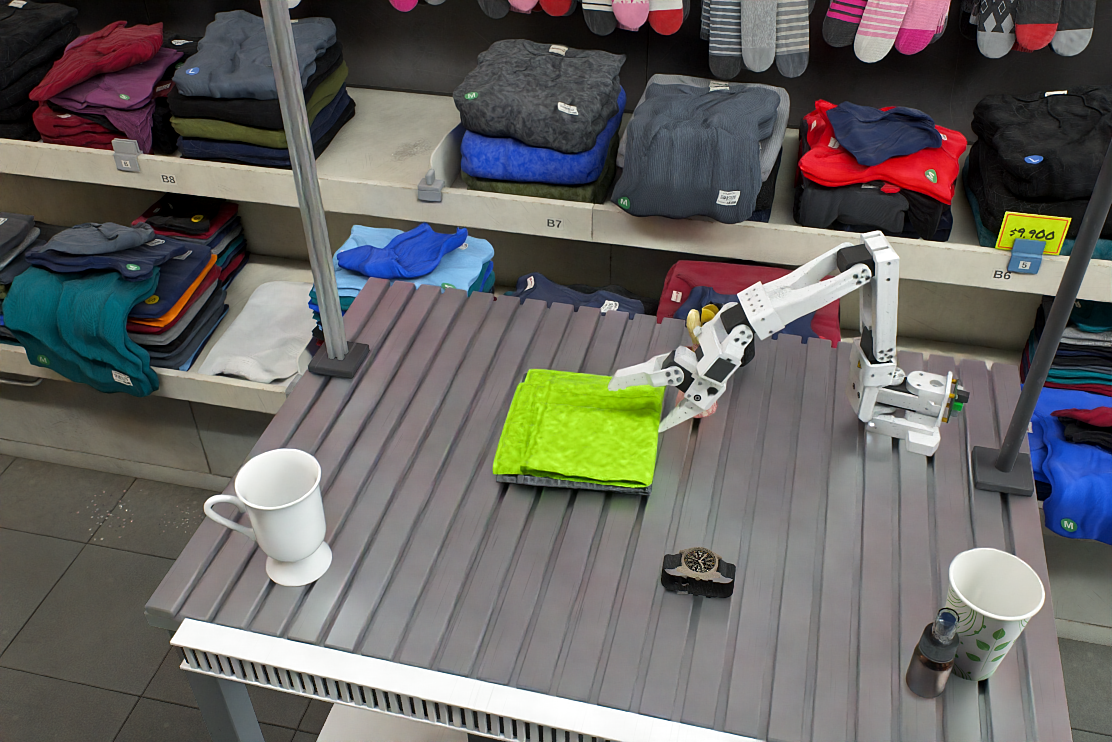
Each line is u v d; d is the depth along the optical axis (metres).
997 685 0.961
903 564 1.072
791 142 2.155
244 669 1.015
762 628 1.012
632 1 1.870
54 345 1.915
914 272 1.787
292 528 1.003
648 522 1.120
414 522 1.129
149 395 2.103
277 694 1.860
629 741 0.923
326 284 1.249
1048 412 1.805
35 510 2.212
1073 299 1.008
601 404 1.234
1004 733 0.923
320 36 2.099
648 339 1.369
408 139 2.181
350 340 1.377
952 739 0.919
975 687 0.959
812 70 2.115
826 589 1.048
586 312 1.417
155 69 2.079
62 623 1.984
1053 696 0.951
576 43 2.194
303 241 2.313
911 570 1.066
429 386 1.299
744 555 1.099
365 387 1.299
